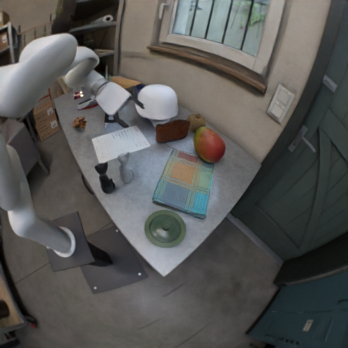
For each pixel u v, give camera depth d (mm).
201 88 704
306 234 742
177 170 535
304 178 687
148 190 486
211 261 1090
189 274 1004
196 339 553
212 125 782
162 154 589
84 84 424
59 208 1151
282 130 498
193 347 483
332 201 512
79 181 1380
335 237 486
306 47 205
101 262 747
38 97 138
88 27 590
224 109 677
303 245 782
